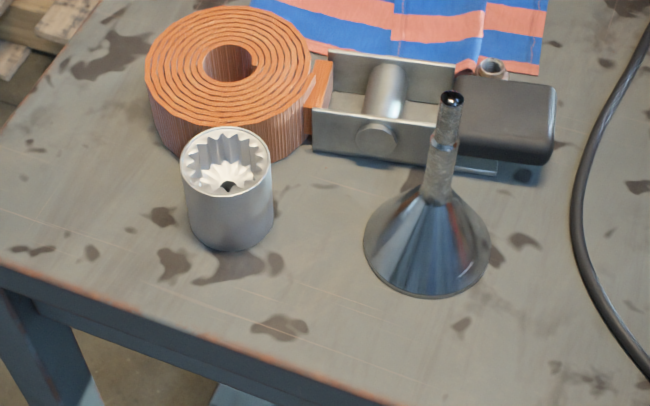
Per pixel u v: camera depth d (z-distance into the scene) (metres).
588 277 0.443
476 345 0.430
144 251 0.467
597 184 0.482
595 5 0.562
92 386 0.661
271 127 0.474
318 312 0.443
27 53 1.625
